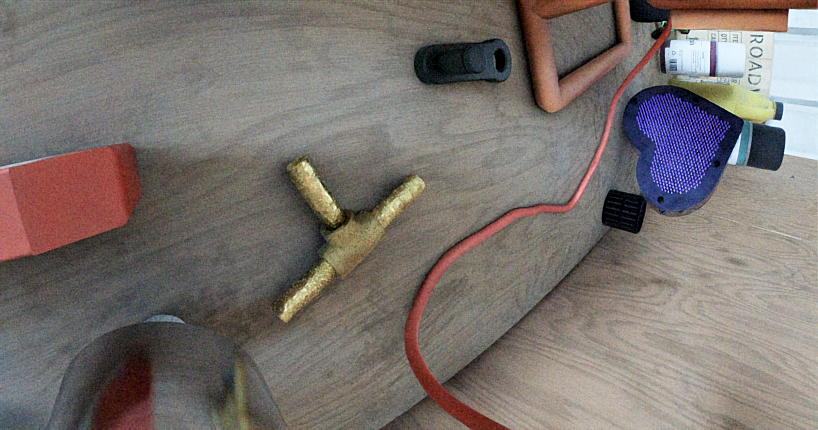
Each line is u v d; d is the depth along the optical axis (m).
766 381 0.143
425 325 0.179
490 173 0.184
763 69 0.467
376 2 0.114
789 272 0.237
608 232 0.412
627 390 0.184
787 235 0.306
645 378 0.188
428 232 0.162
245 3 0.086
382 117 0.130
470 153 0.169
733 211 0.409
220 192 0.097
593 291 0.299
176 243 0.090
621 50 0.263
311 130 0.112
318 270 0.116
